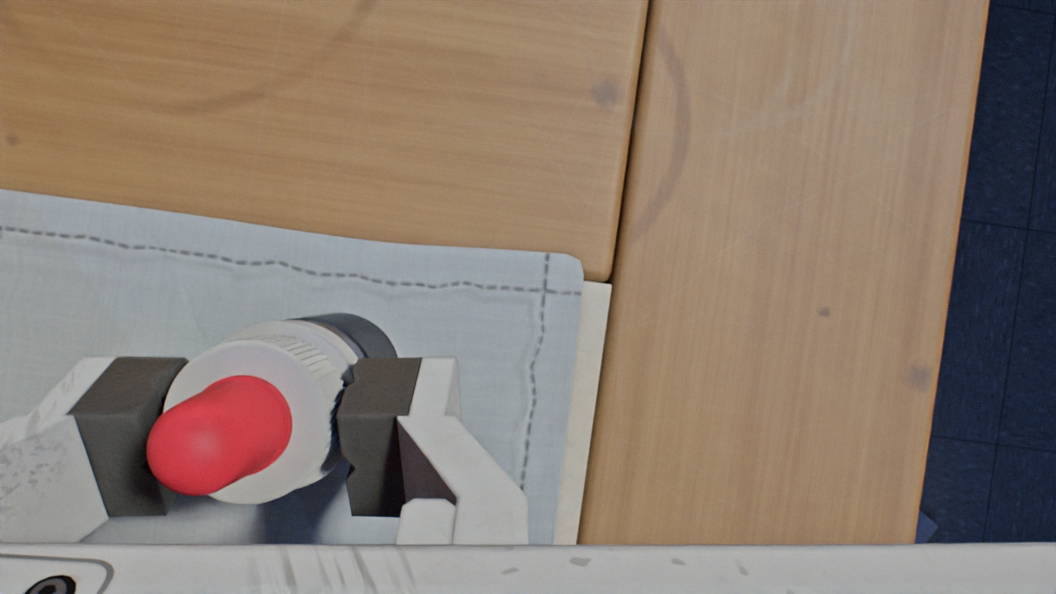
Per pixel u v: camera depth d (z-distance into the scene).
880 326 0.170
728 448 0.169
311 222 0.165
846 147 0.169
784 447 0.170
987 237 1.091
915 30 0.169
